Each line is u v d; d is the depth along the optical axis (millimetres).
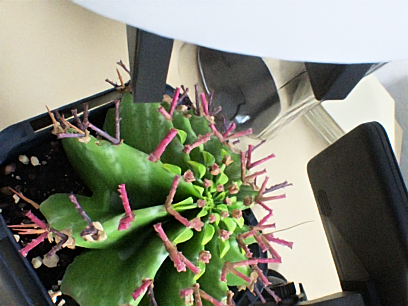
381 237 212
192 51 324
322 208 269
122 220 103
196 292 114
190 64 317
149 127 134
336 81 65
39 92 226
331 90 67
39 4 244
